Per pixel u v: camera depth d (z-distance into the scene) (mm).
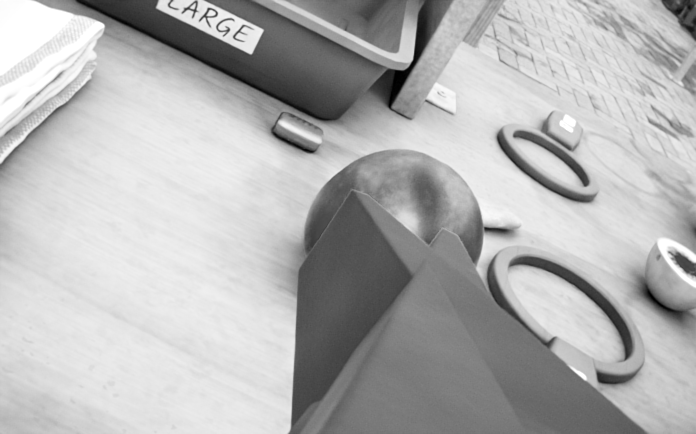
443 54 555
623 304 513
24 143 358
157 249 346
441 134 587
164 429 274
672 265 519
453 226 346
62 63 373
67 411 260
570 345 412
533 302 460
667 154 4231
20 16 393
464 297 58
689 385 471
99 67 441
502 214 501
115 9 486
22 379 260
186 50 497
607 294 493
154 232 354
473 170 564
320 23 463
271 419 301
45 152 361
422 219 341
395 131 554
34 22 393
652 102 5029
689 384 472
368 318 61
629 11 7827
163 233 357
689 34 8967
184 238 361
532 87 791
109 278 319
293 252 391
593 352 448
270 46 484
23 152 353
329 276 71
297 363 71
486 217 493
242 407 299
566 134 677
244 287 354
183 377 297
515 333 55
